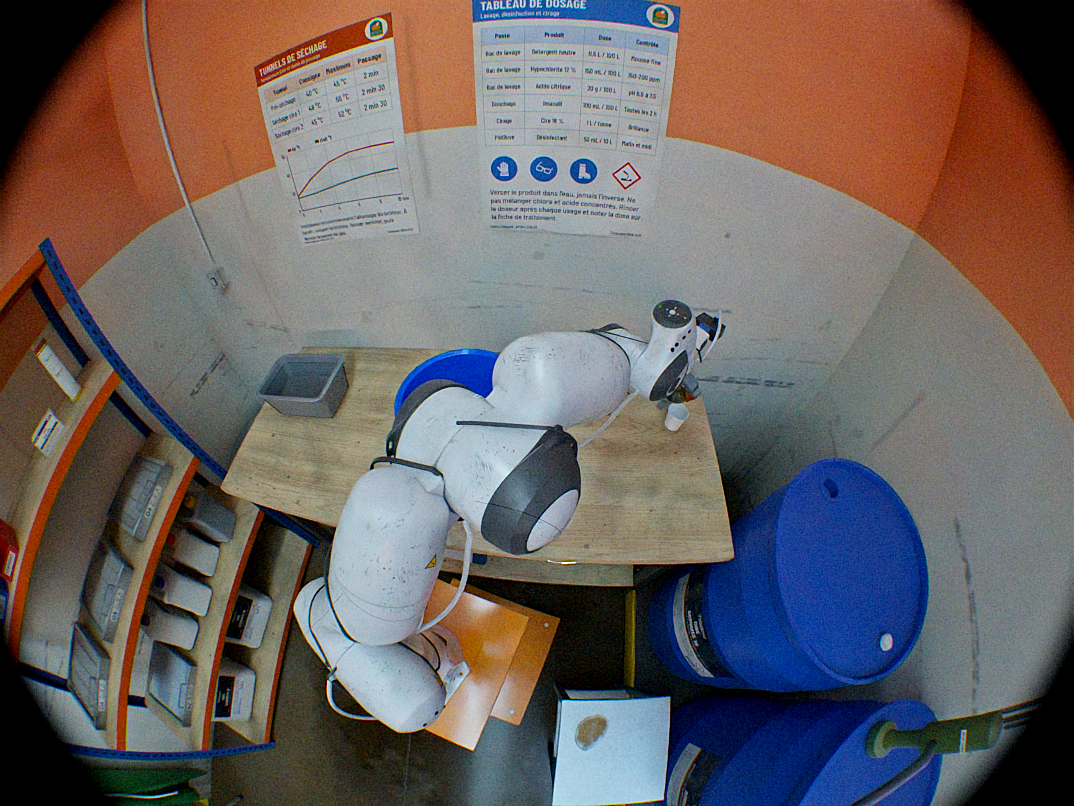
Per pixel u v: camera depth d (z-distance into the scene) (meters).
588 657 1.255
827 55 0.315
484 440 0.290
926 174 0.407
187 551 0.780
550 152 0.650
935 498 0.511
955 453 0.461
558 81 0.519
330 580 0.270
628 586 1.308
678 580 1.047
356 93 0.519
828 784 0.215
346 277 0.942
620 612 1.385
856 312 0.826
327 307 1.036
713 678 0.755
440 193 0.742
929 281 0.536
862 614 0.437
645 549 0.732
